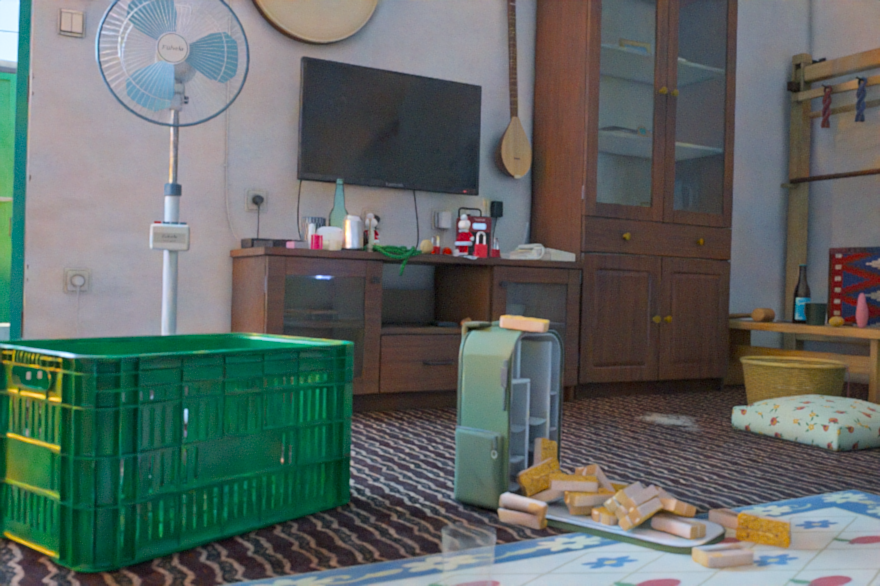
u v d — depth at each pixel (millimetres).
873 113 3943
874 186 3933
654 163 3256
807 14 4250
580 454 2059
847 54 4071
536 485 1492
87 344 1453
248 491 1346
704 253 3400
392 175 3003
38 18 2524
